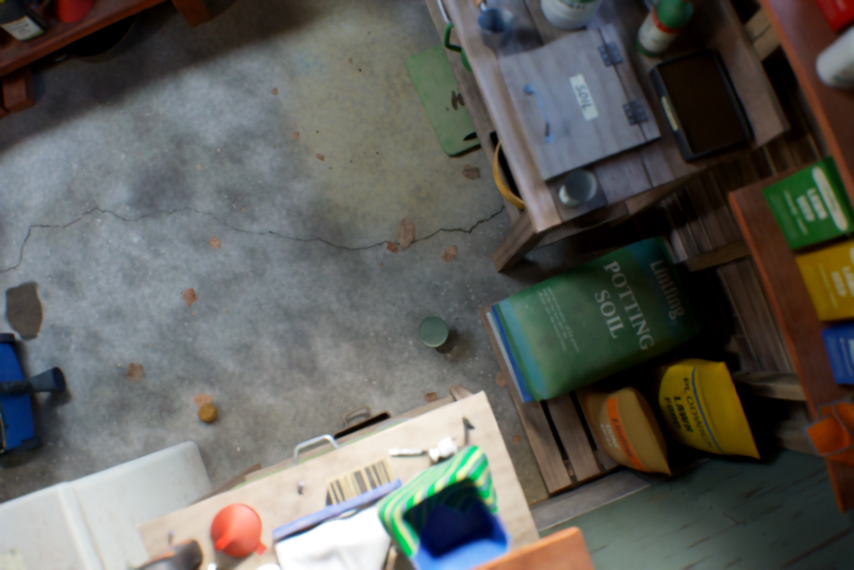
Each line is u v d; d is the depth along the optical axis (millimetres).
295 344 2101
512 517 1284
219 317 2103
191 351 2090
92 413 2063
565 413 2051
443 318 2121
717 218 1770
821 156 1249
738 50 1216
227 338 2097
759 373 1797
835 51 767
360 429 2075
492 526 1148
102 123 2155
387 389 2094
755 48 1192
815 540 1114
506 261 1900
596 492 1957
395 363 2103
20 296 2090
